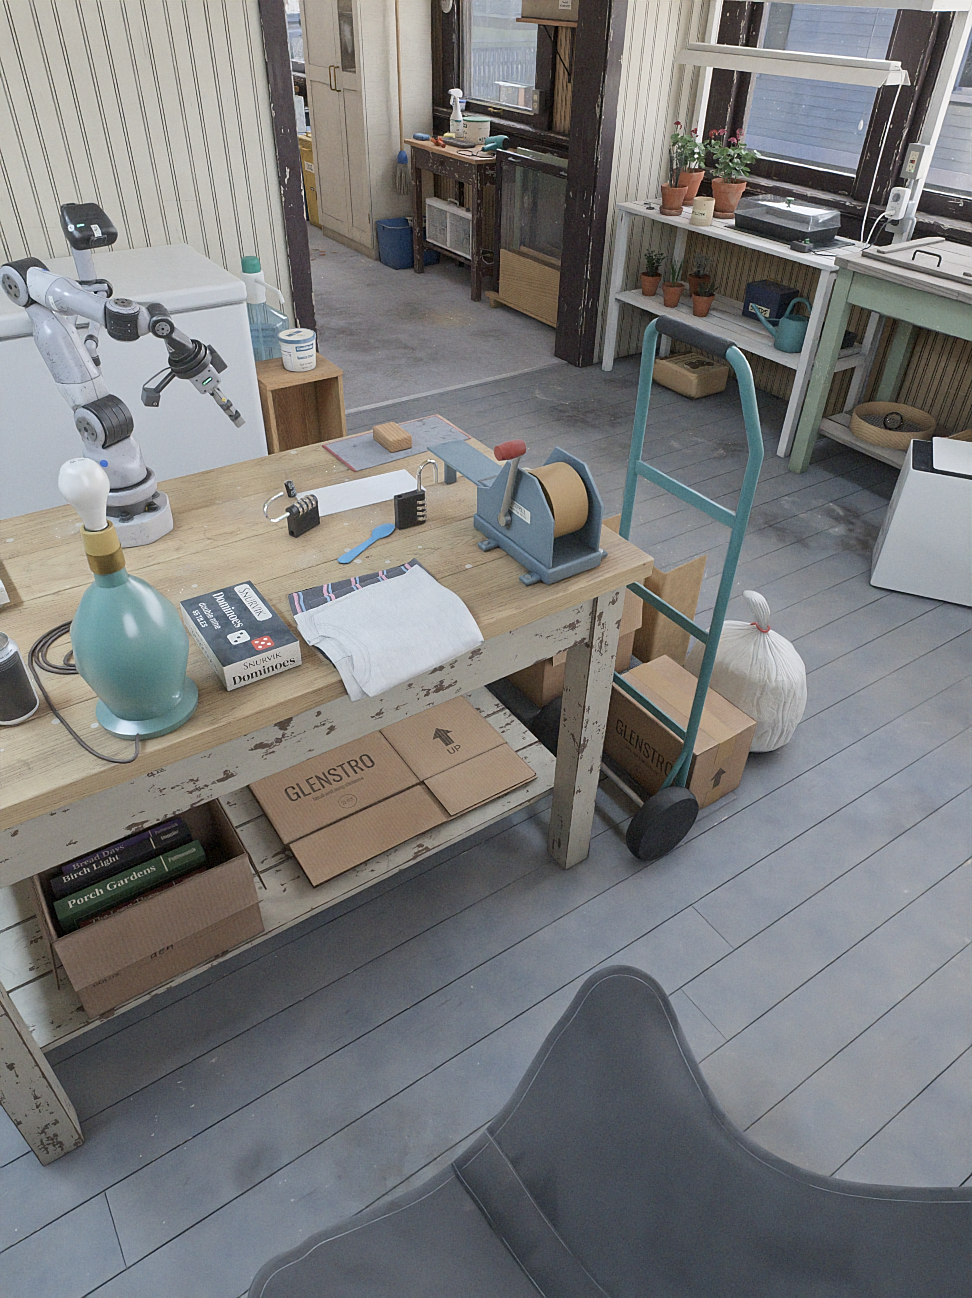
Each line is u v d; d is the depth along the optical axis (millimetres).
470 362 4660
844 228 3769
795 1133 1589
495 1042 1710
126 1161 1529
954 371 3595
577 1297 1146
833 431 3564
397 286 5734
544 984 1810
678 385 4331
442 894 1979
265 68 3095
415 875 2019
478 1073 1661
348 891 1721
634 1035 1310
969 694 2575
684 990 1806
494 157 5065
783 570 3092
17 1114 1411
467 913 1941
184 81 2979
